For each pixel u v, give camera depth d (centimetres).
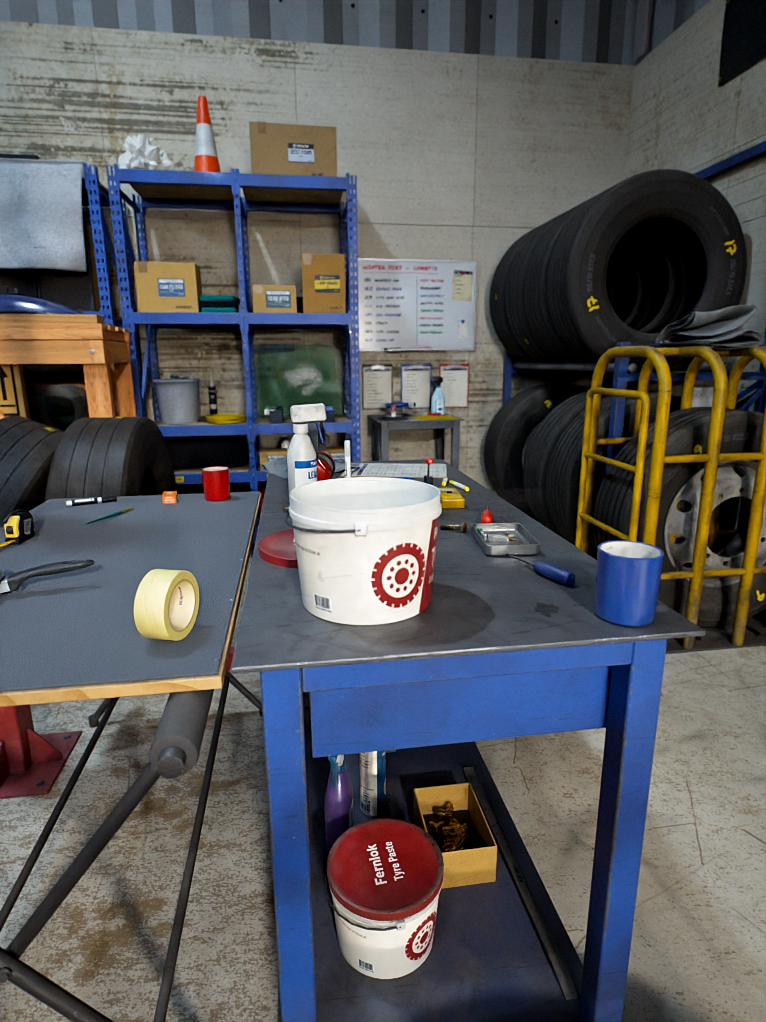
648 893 142.3
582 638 75.1
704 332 250.8
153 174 329.0
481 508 140.7
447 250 424.4
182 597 95.7
